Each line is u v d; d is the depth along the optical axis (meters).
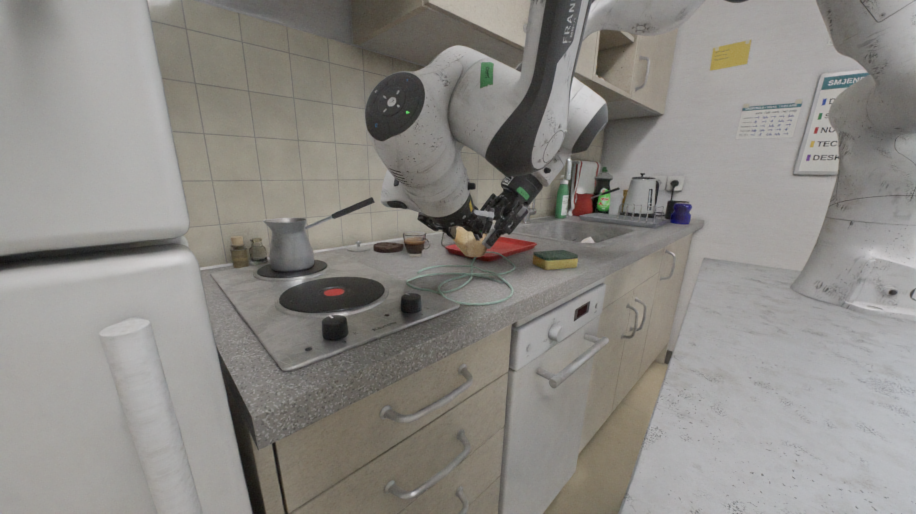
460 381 0.586
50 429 0.205
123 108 0.199
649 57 1.504
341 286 0.614
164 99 0.217
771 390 0.320
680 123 1.772
